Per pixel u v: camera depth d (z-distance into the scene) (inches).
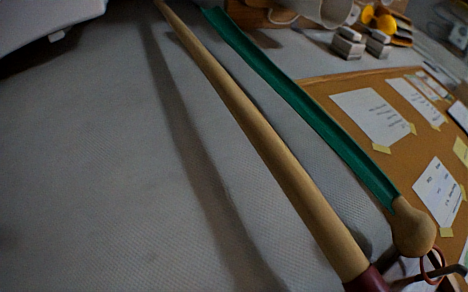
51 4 9.30
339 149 7.56
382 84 14.89
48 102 10.51
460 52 48.95
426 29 60.52
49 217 6.12
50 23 10.27
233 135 10.02
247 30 19.60
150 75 12.84
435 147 10.64
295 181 5.80
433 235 4.64
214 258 6.40
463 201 7.90
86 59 14.31
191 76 13.01
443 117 13.57
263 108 11.54
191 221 7.16
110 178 7.80
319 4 12.05
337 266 4.55
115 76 12.62
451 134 12.11
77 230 6.13
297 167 6.08
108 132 9.38
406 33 26.50
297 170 5.99
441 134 11.79
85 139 8.93
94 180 7.62
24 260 4.63
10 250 4.60
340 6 14.06
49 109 10.08
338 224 4.99
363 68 17.39
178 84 12.34
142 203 7.34
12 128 8.69
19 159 7.45
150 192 7.68
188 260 6.25
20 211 5.83
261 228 7.26
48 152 8.09
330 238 4.82
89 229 6.28
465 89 17.19
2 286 3.45
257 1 16.39
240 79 13.23
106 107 10.54
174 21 13.69
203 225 7.12
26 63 14.50
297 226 7.40
